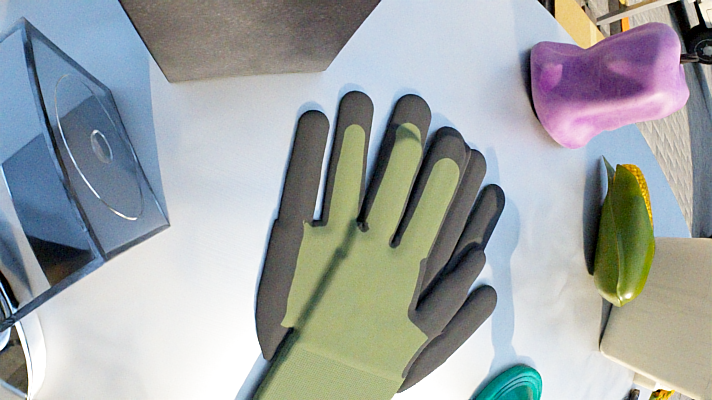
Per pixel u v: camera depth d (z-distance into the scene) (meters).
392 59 0.168
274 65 0.132
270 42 0.107
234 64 0.121
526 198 0.213
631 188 0.214
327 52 0.126
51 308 0.104
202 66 0.115
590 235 0.255
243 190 0.142
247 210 0.143
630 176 0.213
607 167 0.250
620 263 0.216
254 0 0.076
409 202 0.170
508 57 0.204
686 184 1.986
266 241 0.147
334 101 0.157
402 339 0.164
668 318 0.212
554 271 0.233
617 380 0.337
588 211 0.252
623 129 0.286
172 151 0.129
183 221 0.132
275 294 0.142
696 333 0.175
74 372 0.107
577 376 0.272
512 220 0.208
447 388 0.194
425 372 0.178
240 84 0.139
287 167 0.149
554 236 0.230
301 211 0.146
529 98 0.213
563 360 0.253
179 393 0.130
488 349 0.206
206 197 0.136
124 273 0.121
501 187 0.202
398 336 0.163
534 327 0.227
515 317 0.216
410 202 0.166
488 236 0.192
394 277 0.160
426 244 0.167
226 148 0.138
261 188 0.145
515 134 0.207
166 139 0.127
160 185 0.127
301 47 0.117
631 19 1.433
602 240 0.238
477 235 0.187
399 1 0.169
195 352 0.134
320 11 0.090
